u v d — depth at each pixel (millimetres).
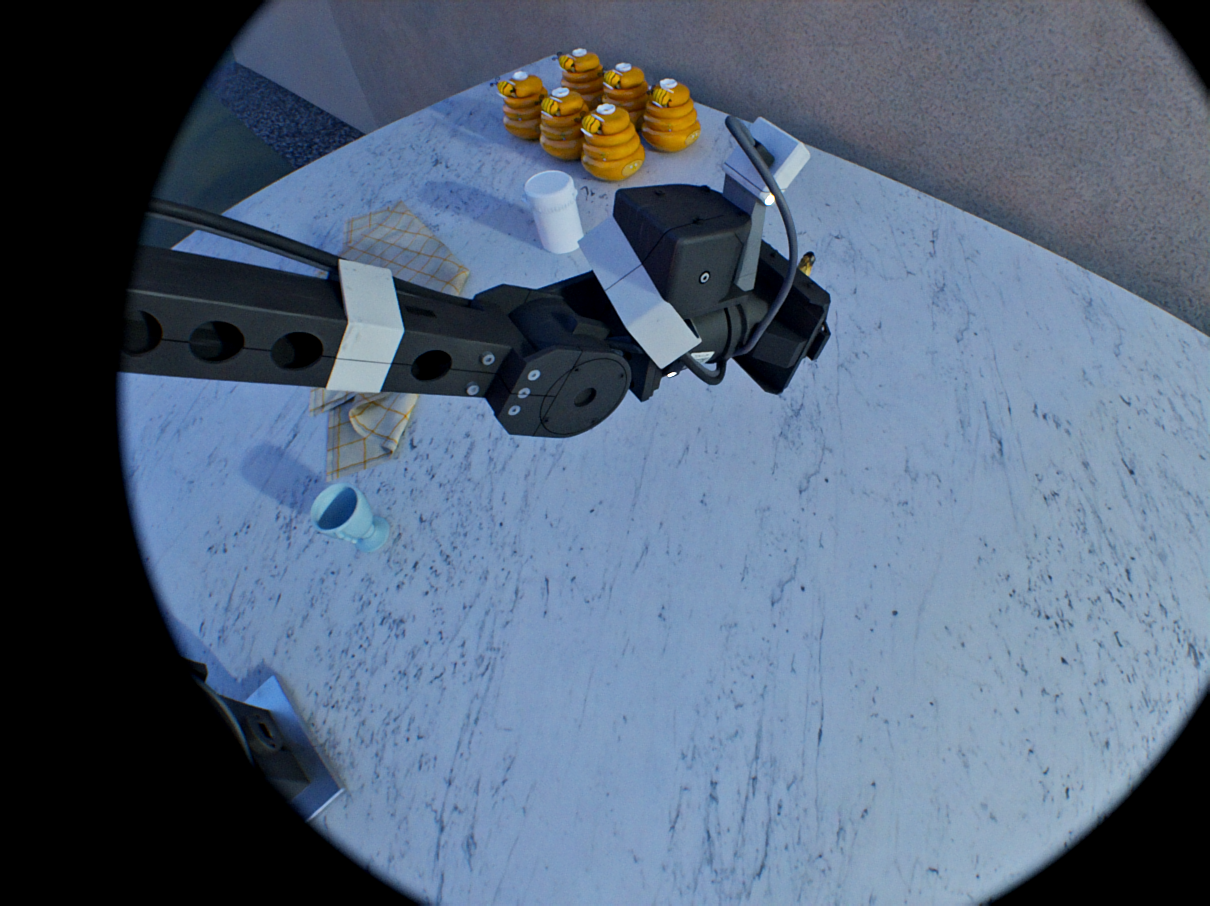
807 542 495
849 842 348
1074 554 480
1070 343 650
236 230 160
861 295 703
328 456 553
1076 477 531
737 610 458
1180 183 637
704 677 424
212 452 555
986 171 833
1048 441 560
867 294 704
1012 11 651
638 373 309
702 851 347
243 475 537
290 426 579
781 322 359
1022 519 505
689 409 591
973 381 612
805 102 975
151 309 127
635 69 921
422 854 335
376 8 1796
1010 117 752
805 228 795
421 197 868
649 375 305
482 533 502
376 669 422
